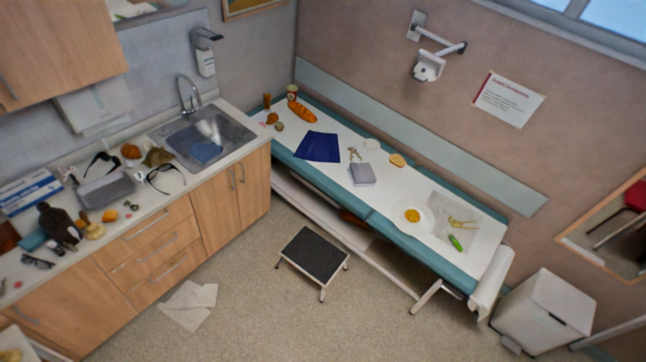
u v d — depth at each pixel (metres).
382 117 2.331
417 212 1.964
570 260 2.025
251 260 2.413
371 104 2.330
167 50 1.711
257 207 2.422
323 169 2.148
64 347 1.631
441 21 1.745
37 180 1.485
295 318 2.188
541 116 1.689
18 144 1.416
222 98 2.221
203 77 1.918
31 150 1.469
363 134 2.438
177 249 1.923
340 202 2.036
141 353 1.936
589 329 1.862
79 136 1.601
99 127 1.606
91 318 1.669
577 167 1.712
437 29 1.780
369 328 2.214
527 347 2.202
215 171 1.759
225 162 1.804
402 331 2.231
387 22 1.937
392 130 2.337
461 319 2.345
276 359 2.014
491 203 2.162
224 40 1.968
